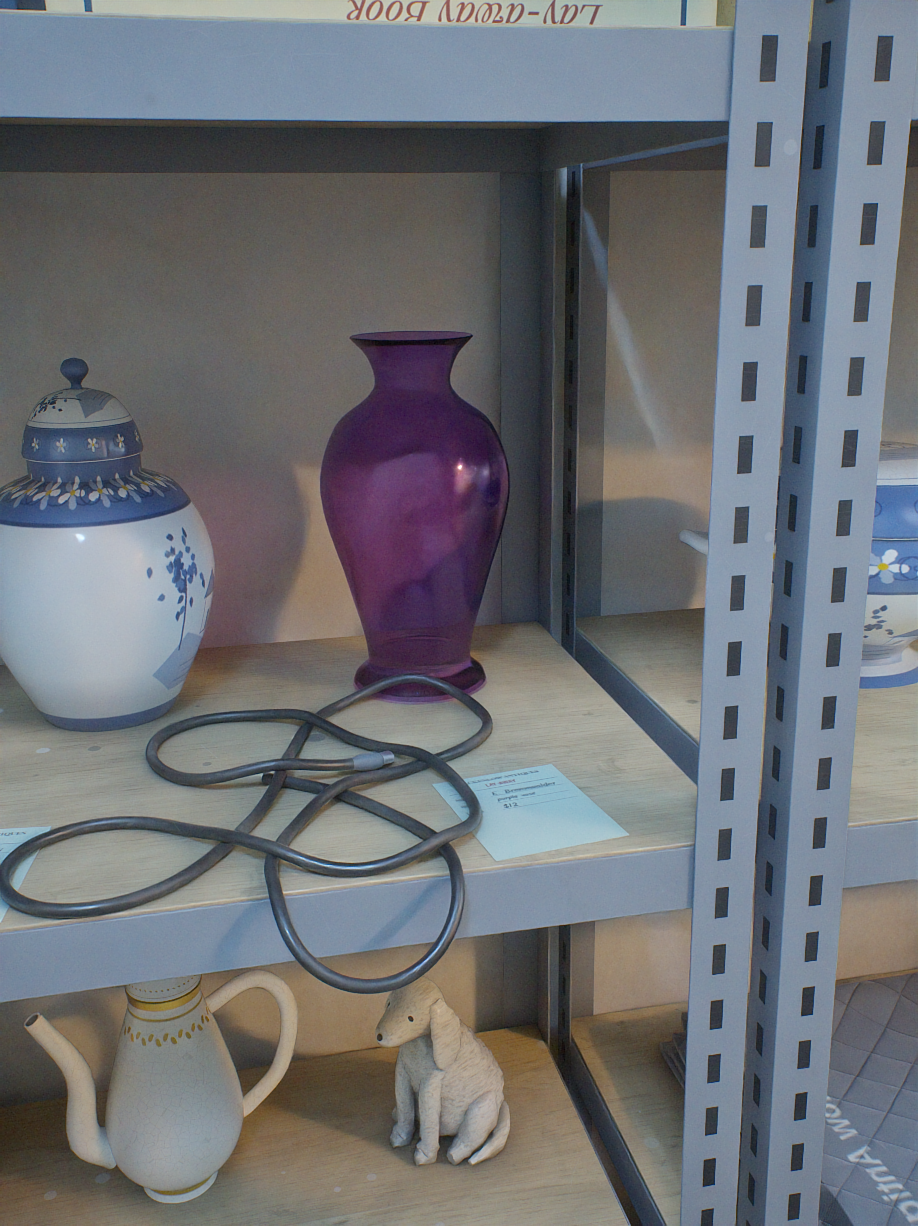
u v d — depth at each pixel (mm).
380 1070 1192
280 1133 1111
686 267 1093
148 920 652
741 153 602
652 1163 1069
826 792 719
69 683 856
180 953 661
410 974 648
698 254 1092
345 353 1050
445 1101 1068
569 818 745
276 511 1075
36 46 527
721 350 629
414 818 749
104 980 656
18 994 648
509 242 1033
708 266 1097
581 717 903
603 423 1096
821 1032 768
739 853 718
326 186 1009
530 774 807
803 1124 786
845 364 646
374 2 617
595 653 1059
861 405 654
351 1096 1157
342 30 551
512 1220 1010
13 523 830
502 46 567
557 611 1160
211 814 759
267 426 1053
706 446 1145
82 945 648
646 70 584
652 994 1308
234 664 1028
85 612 826
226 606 1089
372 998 1235
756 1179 809
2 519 836
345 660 1034
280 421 1054
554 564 1146
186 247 999
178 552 857
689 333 1111
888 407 1174
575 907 707
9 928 639
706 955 733
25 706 943
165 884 663
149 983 980
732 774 701
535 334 1060
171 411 1032
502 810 757
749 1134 814
